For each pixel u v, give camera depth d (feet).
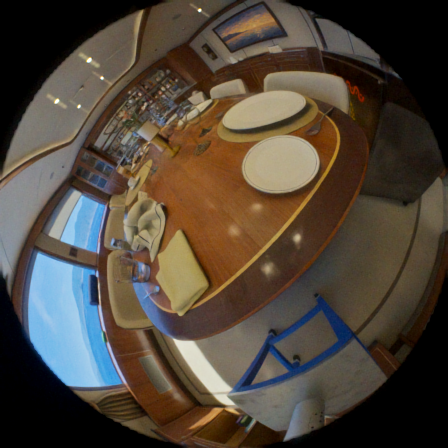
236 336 2.501
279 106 0.932
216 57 4.097
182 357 2.855
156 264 1.099
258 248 0.676
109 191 8.467
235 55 3.485
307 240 0.553
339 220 0.485
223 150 1.134
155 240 1.127
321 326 1.650
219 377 2.024
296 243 0.579
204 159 1.244
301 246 0.560
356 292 1.498
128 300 1.404
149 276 1.111
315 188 0.600
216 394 1.634
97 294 3.286
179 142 1.907
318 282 2.103
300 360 1.402
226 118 1.258
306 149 0.656
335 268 1.990
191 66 4.869
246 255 0.698
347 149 0.517
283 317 2.197
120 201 4.336
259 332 2.297
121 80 2.805
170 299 0.822
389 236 1.289
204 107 2.102
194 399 1.584
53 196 3.189
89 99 1.779
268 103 1.042
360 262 1.669
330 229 0.501
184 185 1.260
